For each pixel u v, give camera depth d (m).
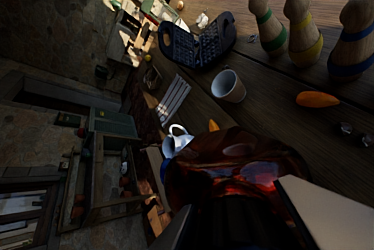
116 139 2.746
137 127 3.172
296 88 0.390
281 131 0.397
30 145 2.094
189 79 0.777
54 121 2.629
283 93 0.412
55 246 1.502
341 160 0.302
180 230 0.050
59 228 1.505
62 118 2.648
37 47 3.250
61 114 2.704
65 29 3.246
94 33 3.514
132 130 3.058
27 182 1.873
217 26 0.624
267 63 0.465
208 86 0.654
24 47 3.164
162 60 1.095
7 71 2.889
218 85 0.507
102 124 2.665
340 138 0.309
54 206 1.848
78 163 2.308
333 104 0.302
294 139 0.371
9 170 1.749
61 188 1.916
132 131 3.036
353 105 0.315
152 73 1.108
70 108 3.680
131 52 4.147
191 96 0.735
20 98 3.026
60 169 2.000
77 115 3.070
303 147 0.354
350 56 0.244
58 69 3.685
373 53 0.243
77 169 2.225
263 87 0.459
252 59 0.517
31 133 2.233
